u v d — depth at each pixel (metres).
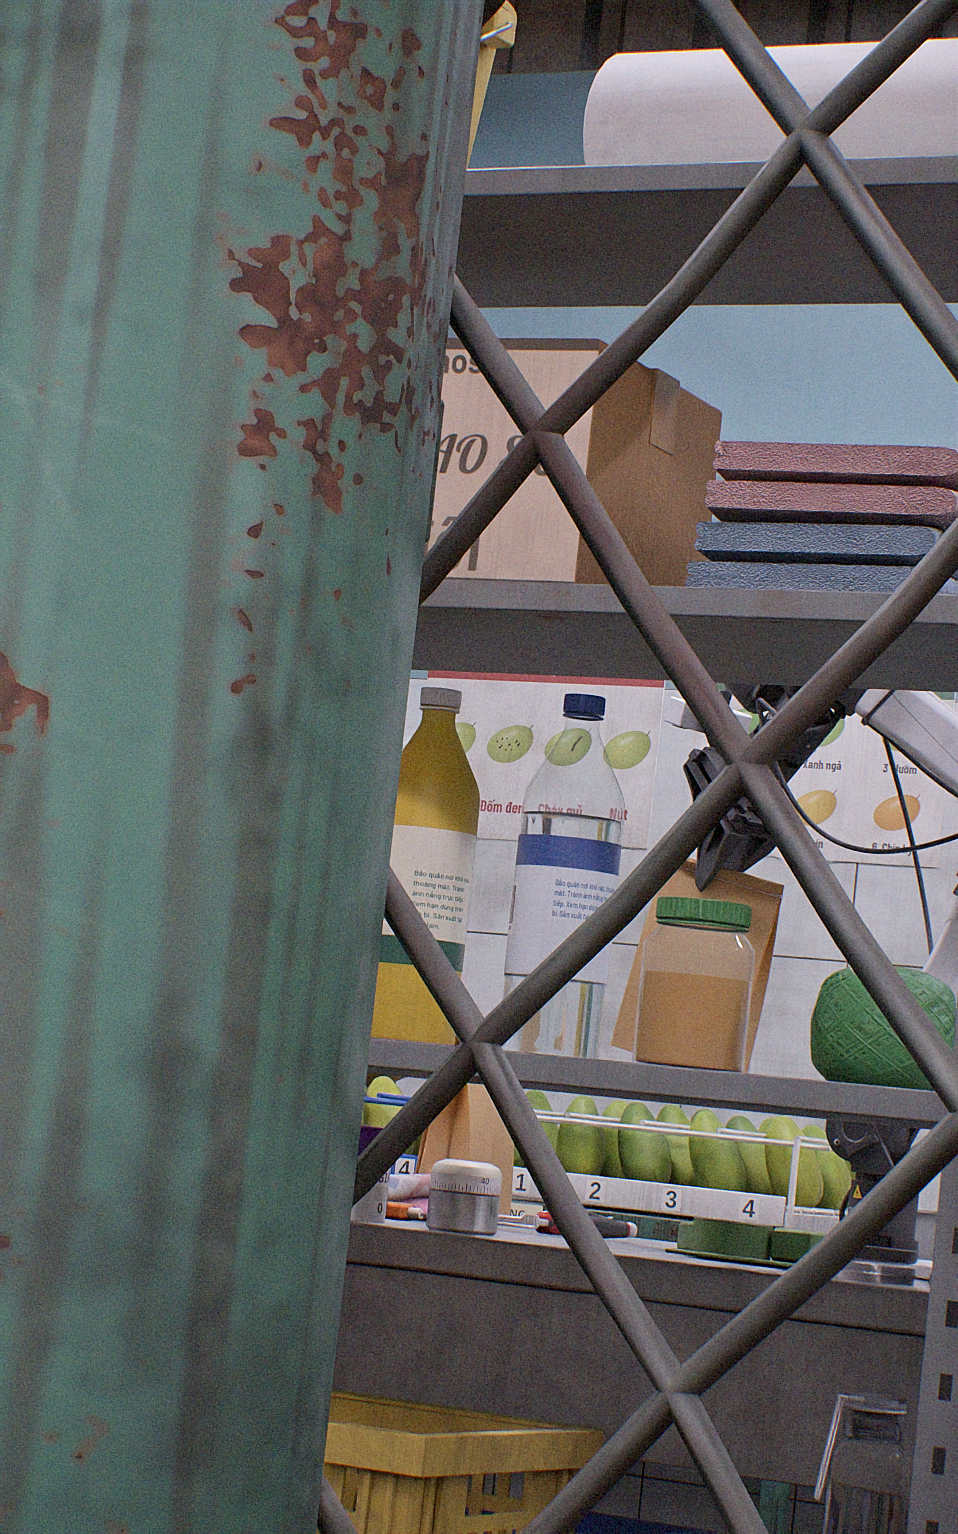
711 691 0.448
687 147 2.968
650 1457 3.143
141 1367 0.419
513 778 6.018
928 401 5.776
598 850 2.972
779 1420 3.094
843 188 0.447
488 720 6.054
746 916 2.884
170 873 0.423
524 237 3.039
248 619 0.428
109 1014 0.420
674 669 0.449
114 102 0.428
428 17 0.448
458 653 3.152
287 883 0.433
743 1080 2.717
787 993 5.751
